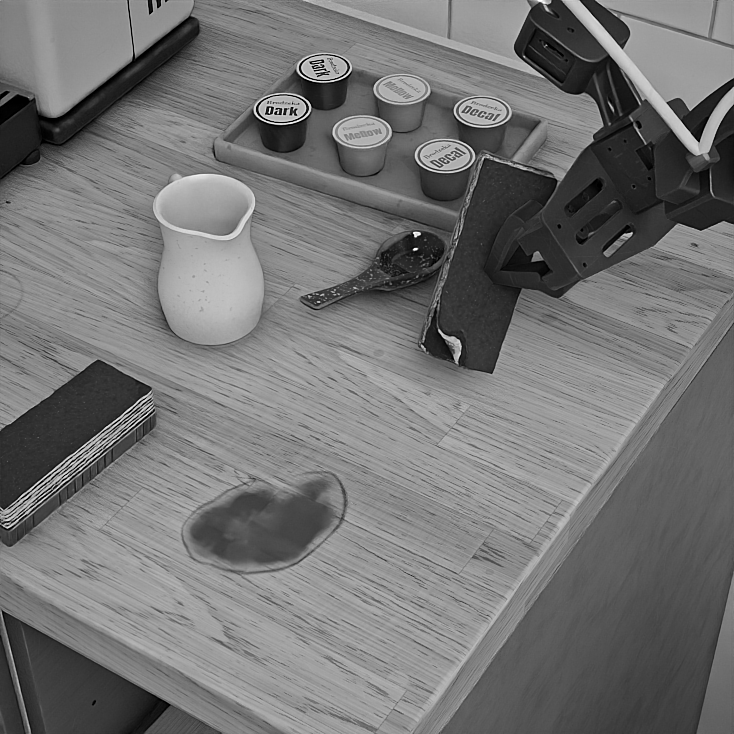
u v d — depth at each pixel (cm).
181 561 91.7
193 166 121.0
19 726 117.8
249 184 119.3
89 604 89.3
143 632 87.8
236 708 84.7
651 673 135.4
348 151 117.3
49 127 121.1
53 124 121.1
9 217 116.3
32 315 108.0
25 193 118.5
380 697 84.5
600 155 86.4
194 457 97.9
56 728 118.5
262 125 120.1
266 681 85.3
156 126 125.1
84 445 94.2
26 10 114.5
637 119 84.2
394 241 111.5
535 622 96.6
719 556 143.0
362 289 106.2
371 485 96.1
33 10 114.3
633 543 111.6
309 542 92.6
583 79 83.7
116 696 124.8
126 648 87.8
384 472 96.9
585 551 100.8
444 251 110.3
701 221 83.5
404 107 121.3
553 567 95.2
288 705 84.2
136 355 104.9
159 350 105.3
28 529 93.1
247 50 133.6
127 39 124.7
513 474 96.7
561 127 124.8
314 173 117.5
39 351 105.3
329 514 94.3
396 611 88.9
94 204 117.4
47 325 107.2
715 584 146.6
